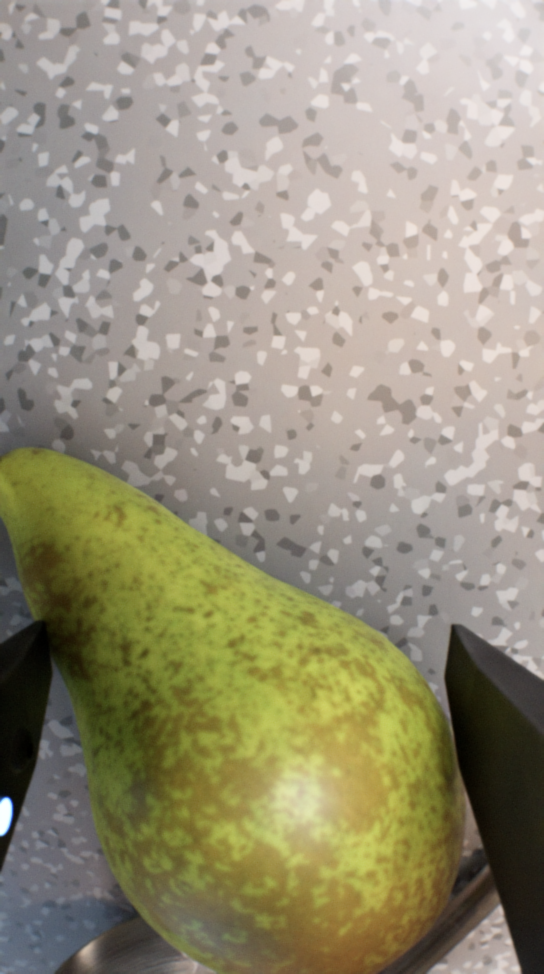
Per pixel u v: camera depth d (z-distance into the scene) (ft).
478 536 0.473
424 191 0.416
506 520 0.470
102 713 0.372
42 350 0.447
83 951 0.520
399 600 0.487
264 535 0.477
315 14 0.389
